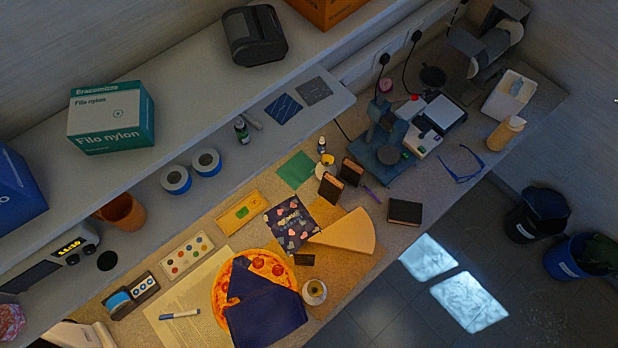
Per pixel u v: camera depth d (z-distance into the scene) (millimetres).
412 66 1757
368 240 1365
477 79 1677
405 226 1428
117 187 660
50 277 885
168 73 767
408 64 1762
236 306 1284
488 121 1630
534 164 2130
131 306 1258
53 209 642
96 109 645
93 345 1147
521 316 2145
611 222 1960
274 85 762
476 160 1549
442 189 1493
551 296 2193
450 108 1602
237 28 740
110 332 1266
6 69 609
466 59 1500
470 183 1505
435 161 1546
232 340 1241
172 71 769
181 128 712
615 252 1960
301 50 795
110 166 677
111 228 936
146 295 1296
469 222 2381
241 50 726
